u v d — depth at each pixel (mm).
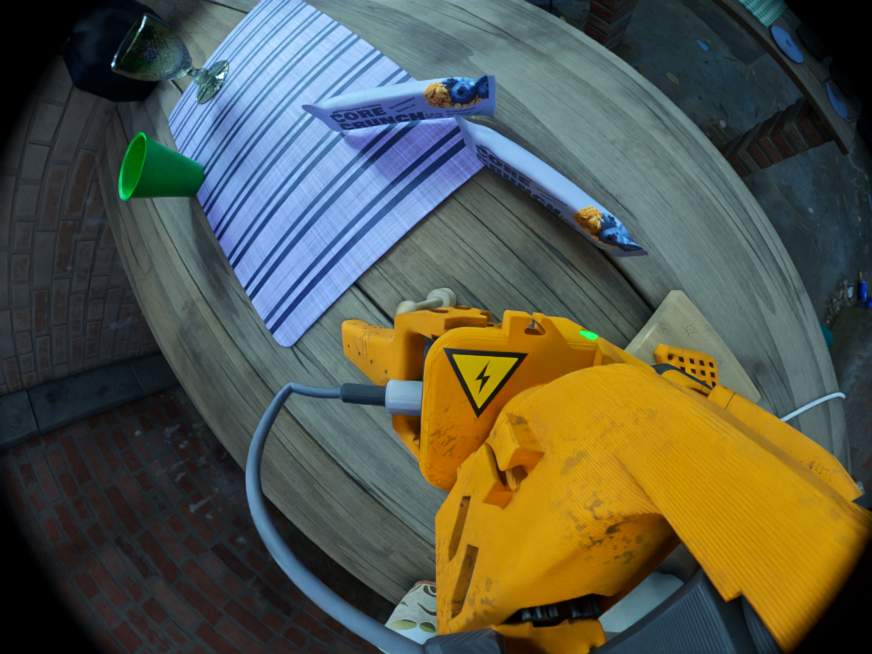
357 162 256
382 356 100
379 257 268
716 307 208
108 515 585
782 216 845
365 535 329
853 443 434
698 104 872
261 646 658
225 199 297
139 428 965
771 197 848
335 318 287
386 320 277
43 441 479
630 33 872
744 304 199
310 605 974
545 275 241
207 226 312
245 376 329
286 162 272
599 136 210
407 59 231
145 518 720
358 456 307
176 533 791
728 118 837
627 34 878
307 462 327
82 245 551
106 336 860
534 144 224
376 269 271
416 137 241
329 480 324
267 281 297
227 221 300
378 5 223
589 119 209
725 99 817
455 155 237
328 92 250
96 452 698
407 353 92
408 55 230
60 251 471
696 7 698
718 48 744
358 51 236
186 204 318
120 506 657
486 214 243
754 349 201
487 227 245
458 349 66
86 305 685
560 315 243
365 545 333
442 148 239
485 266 250
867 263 643
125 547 560
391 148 248
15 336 377
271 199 282
